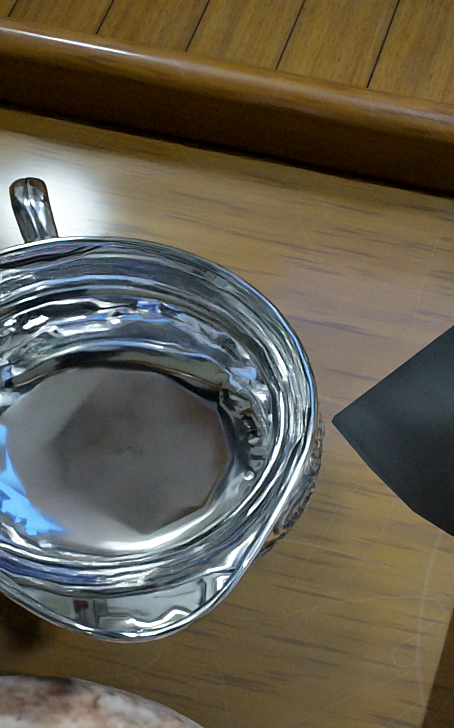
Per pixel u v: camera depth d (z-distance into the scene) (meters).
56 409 0.223
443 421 0.074
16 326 0.213
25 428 0.221
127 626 0.141
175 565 0.153
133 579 0.152
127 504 0.215
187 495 0.216
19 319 0.211
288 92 0.227
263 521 0.148
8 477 0.216
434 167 0.240
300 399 0.158
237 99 0.230
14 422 0.221
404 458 0.095
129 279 0.173
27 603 0.141
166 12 1.191
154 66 0.228
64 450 0.220
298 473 0.151
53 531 0.212
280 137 0.243
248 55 1.170
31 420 0.221
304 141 0.242
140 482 0.218
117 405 0.224
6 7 1.188
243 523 0.153
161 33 1.179
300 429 0.156
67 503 0.215
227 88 0.228
